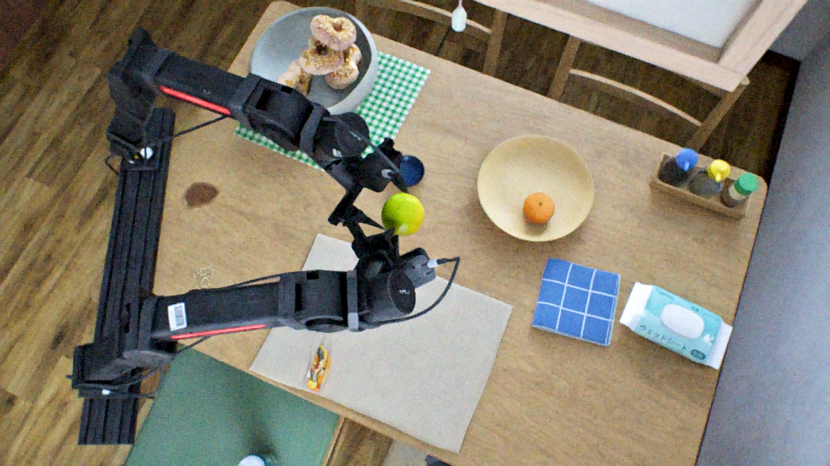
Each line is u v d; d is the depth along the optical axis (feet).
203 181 4.321
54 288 6.400
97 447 5.878
